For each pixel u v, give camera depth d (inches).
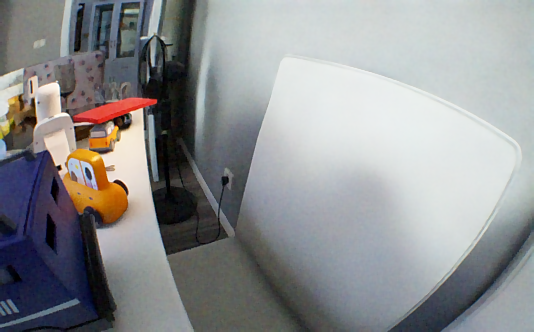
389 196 10.39
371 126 11.02
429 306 12.10
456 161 7.50
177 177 62.80
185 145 75.84
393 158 10.11
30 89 12.09
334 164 13.24
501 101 6.94
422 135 8.79
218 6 37.35
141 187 11.11
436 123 8.15
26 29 24.69
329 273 13.74
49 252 2.43
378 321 10.58
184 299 16.15
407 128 9.39
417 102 8.84
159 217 45.74
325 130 13.65
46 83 20.36
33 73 17.64
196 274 18.92
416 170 9.14
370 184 11.31
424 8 9.31
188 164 70.43
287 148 16.67
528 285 3.42
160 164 67.10
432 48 10.05
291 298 17.28
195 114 58.81
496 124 7.59
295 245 16.40
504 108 6.86
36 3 21.65
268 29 24.61
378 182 10.90
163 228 44.69
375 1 12.28
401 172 9.79
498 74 6.60
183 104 72.38
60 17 33.57
